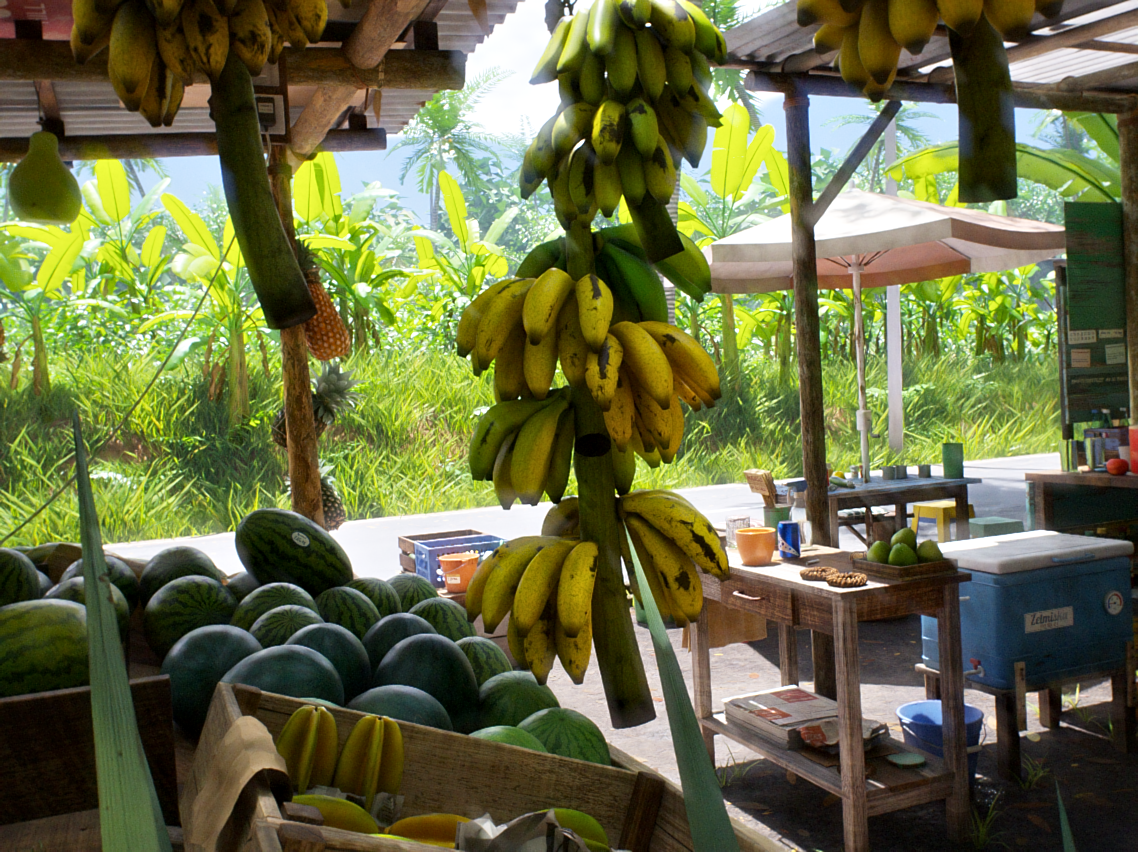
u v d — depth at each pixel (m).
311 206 17.721
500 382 1.352
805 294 3.612
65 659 1.338
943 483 5.656
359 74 2.440
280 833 0.638
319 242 13.369
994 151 0.779
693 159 0.868
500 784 1.153
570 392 1.392
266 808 0.707
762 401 16.290
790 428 16.136
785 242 5.038
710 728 3.495
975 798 3.253
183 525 11.575
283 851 0.624
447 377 15.386
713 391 1.313
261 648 1.390
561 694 4.652
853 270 5.801
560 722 1.317
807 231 3.606
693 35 0.807
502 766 1.154
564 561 1.303
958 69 0.782
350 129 3.267
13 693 1.292
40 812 0.997
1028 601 3.375
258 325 14.050
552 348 1.316
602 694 4.615
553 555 1.304
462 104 43.242
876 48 0.757
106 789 0.434
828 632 2.870
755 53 3.738
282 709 1.067
